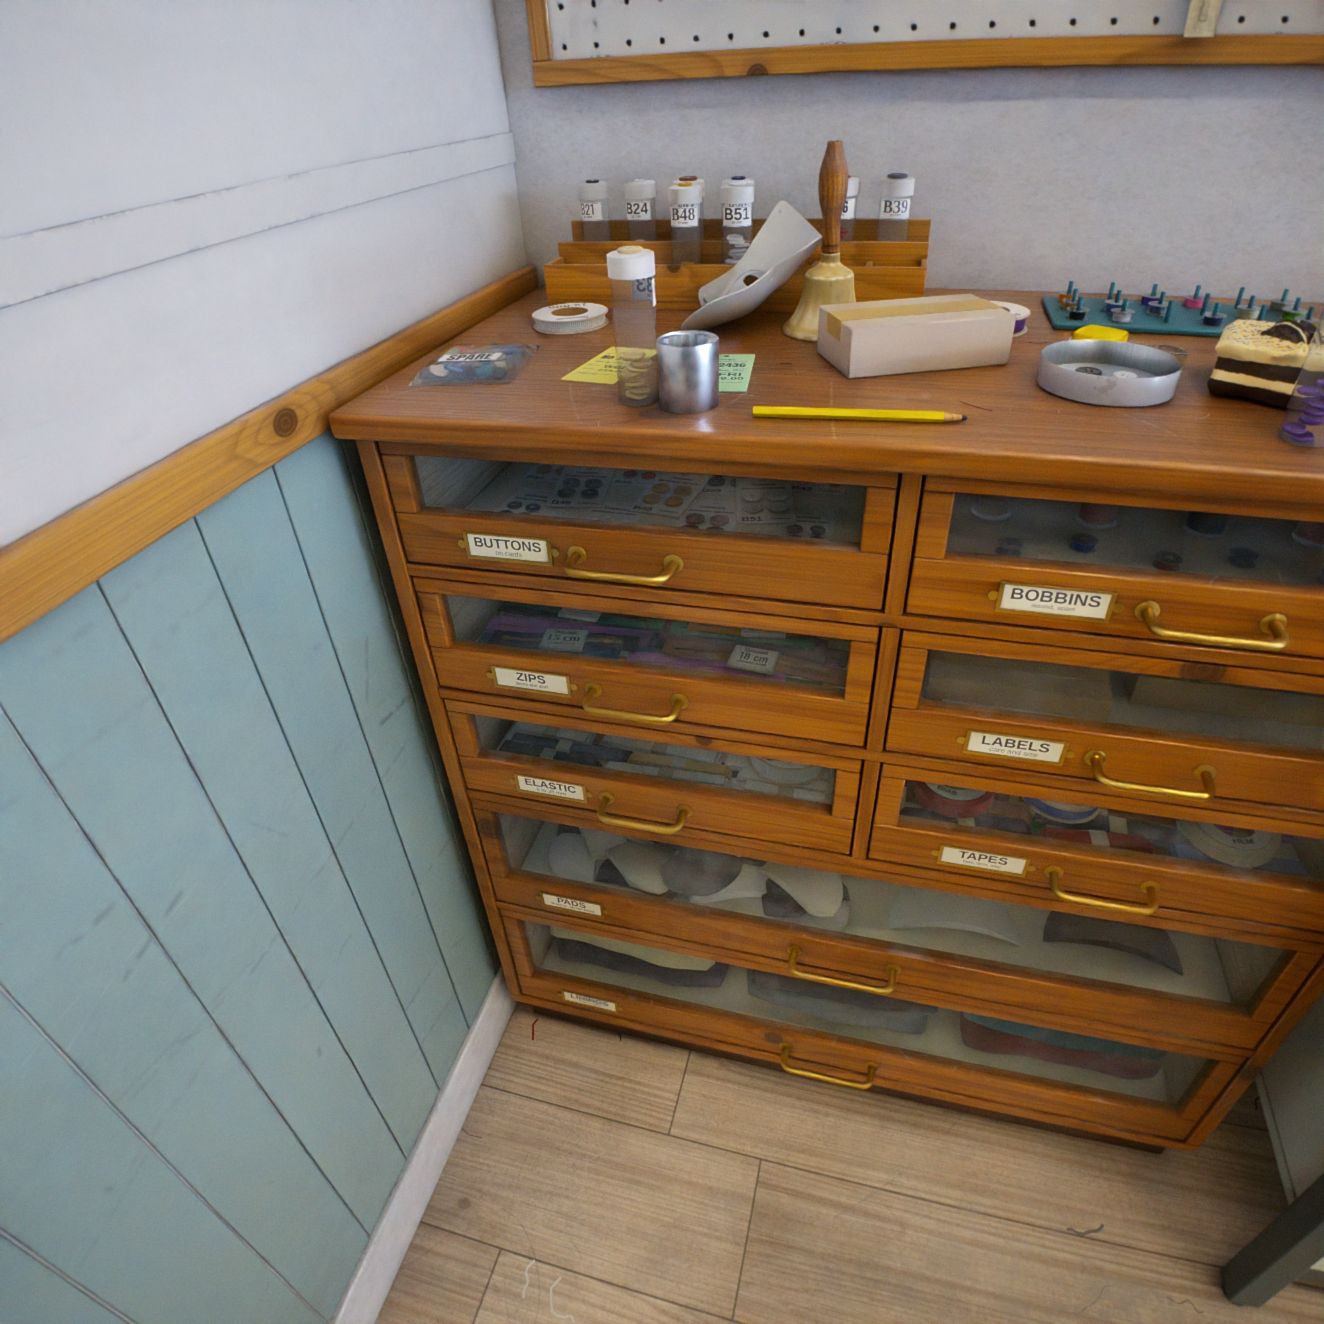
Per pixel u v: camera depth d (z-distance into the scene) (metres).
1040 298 0.849
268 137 0.586
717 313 0.738
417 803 0.909
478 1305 0.937
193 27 0.510
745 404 0.621
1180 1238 0.950
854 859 0.814
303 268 0.640
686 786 0.833
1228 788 0.652
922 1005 1.026
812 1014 1.086
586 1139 1.088
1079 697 0.679
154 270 0.510
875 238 0.861
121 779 0.530
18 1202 0.482
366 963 0.844
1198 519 0.691
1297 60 0.695
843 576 0.636
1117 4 0.711
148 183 0.497
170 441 0.541
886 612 0.643
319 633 0.712
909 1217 0.991
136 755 0.540
